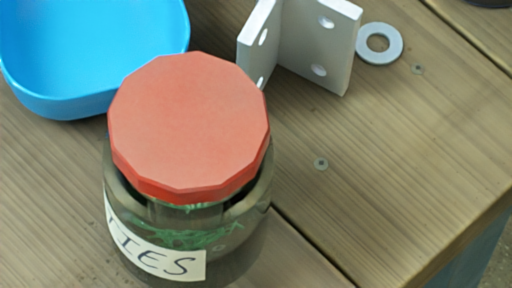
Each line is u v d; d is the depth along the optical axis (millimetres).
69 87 777
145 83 657
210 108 652
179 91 656
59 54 787
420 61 800
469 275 1166
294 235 747
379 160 770
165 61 663
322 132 777
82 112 748
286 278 736
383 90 790
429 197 761
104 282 731
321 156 770
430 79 795
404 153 772
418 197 760
